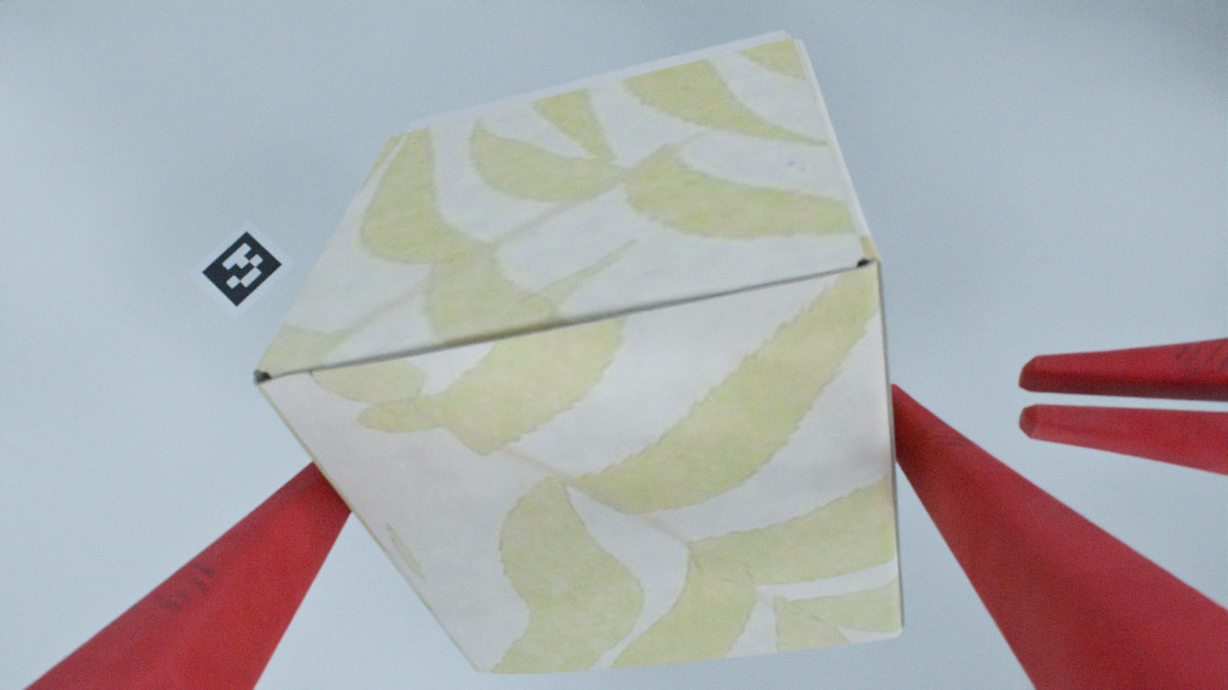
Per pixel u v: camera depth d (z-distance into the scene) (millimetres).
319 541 128
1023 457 387
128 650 89
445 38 516
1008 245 427
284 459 425
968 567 110
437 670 380
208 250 477
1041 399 396
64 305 473
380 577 398
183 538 415
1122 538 370
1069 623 83
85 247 487
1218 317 402
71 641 402
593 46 502
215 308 462
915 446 129
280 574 114
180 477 427
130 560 414
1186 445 118
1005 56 469
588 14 511
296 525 121
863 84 472
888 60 476
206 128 510
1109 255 419
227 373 447
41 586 414
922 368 408
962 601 368
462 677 378
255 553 110
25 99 535
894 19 486
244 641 103
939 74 469
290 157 495
